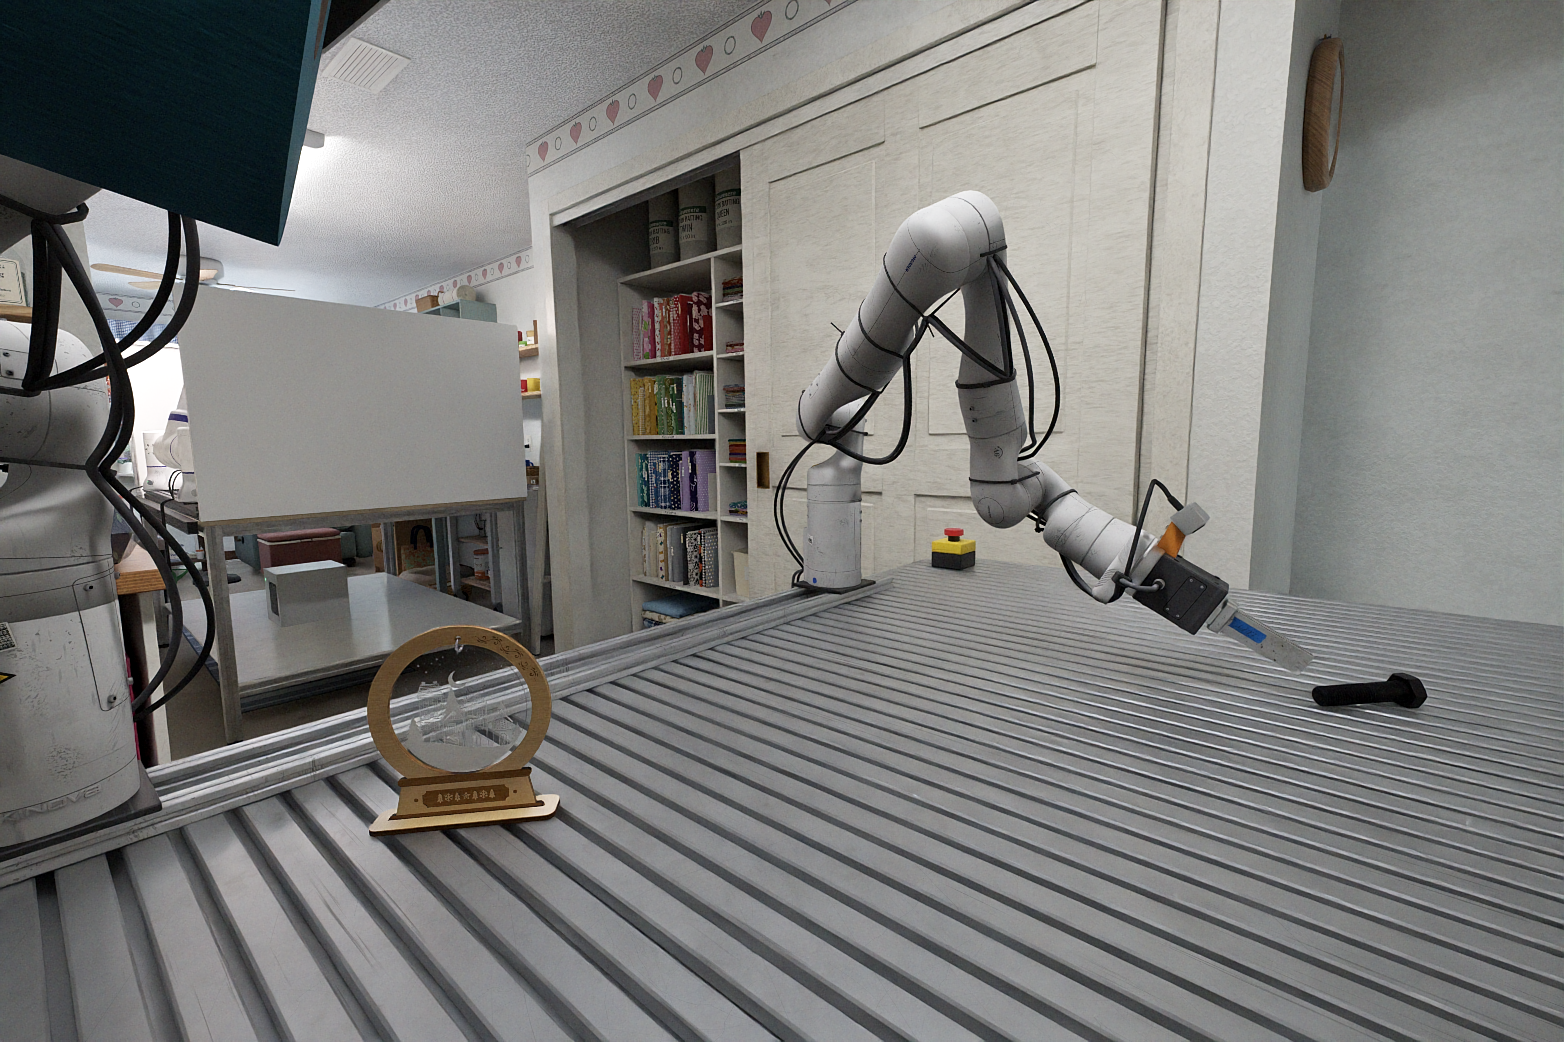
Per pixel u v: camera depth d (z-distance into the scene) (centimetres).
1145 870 43.1
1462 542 165.0
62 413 44.4
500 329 307.3
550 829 48.2
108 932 39.4
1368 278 171.5
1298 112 132.3
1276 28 120.0
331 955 38.0
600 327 308.1
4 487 46.6
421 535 546.1
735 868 43.5
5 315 127.5
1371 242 170.6
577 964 35.9
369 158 303.5
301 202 359.1
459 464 297.7
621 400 319.0
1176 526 75.2
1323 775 55.2
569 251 286.2
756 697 71.8
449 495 295.5
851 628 97.0
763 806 50.7
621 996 33.9
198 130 5.8
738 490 286.6
